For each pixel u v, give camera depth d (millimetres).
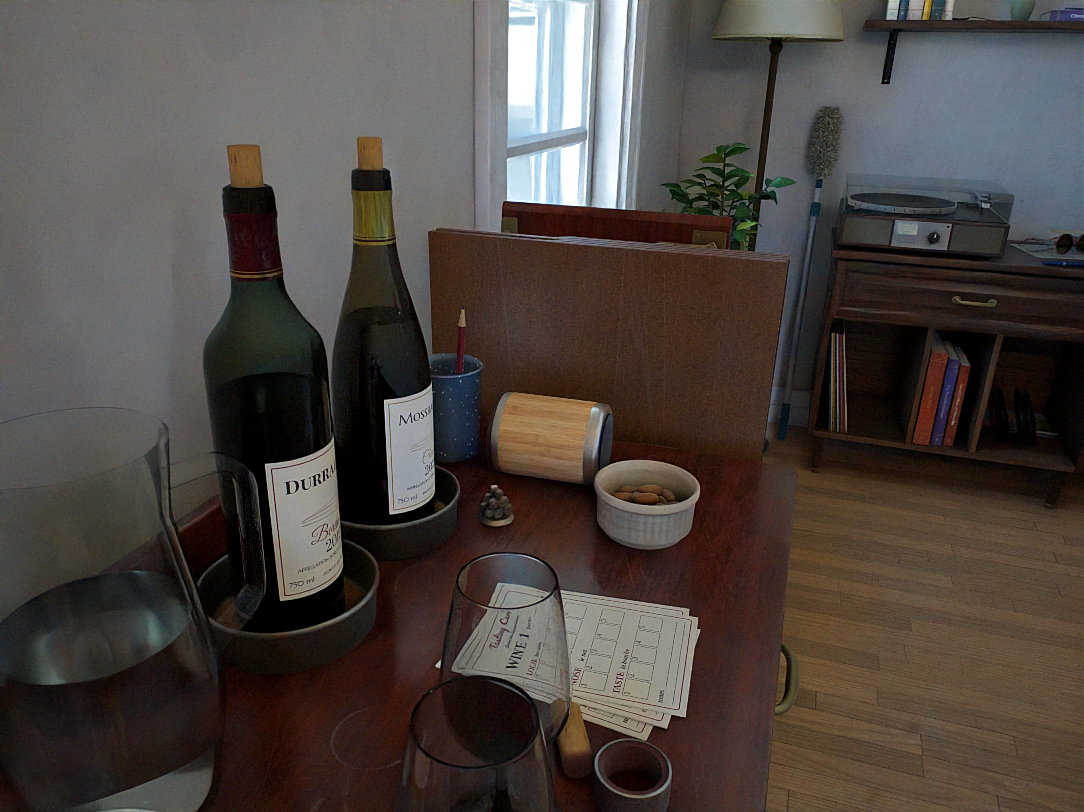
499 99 1199
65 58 536
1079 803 1465
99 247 583
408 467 669
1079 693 1730
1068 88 2436
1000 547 2266
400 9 930
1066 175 2514
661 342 904
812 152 2647
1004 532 2343
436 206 1089
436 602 624
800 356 2957
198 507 658
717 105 2754
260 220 479
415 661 561
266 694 528
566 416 774
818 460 2647
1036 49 2428
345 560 638
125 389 624
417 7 967
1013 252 2399
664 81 2424
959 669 1791
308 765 475
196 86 649
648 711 519
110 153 580
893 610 1985
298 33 762
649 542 691
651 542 691
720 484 815
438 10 1017
